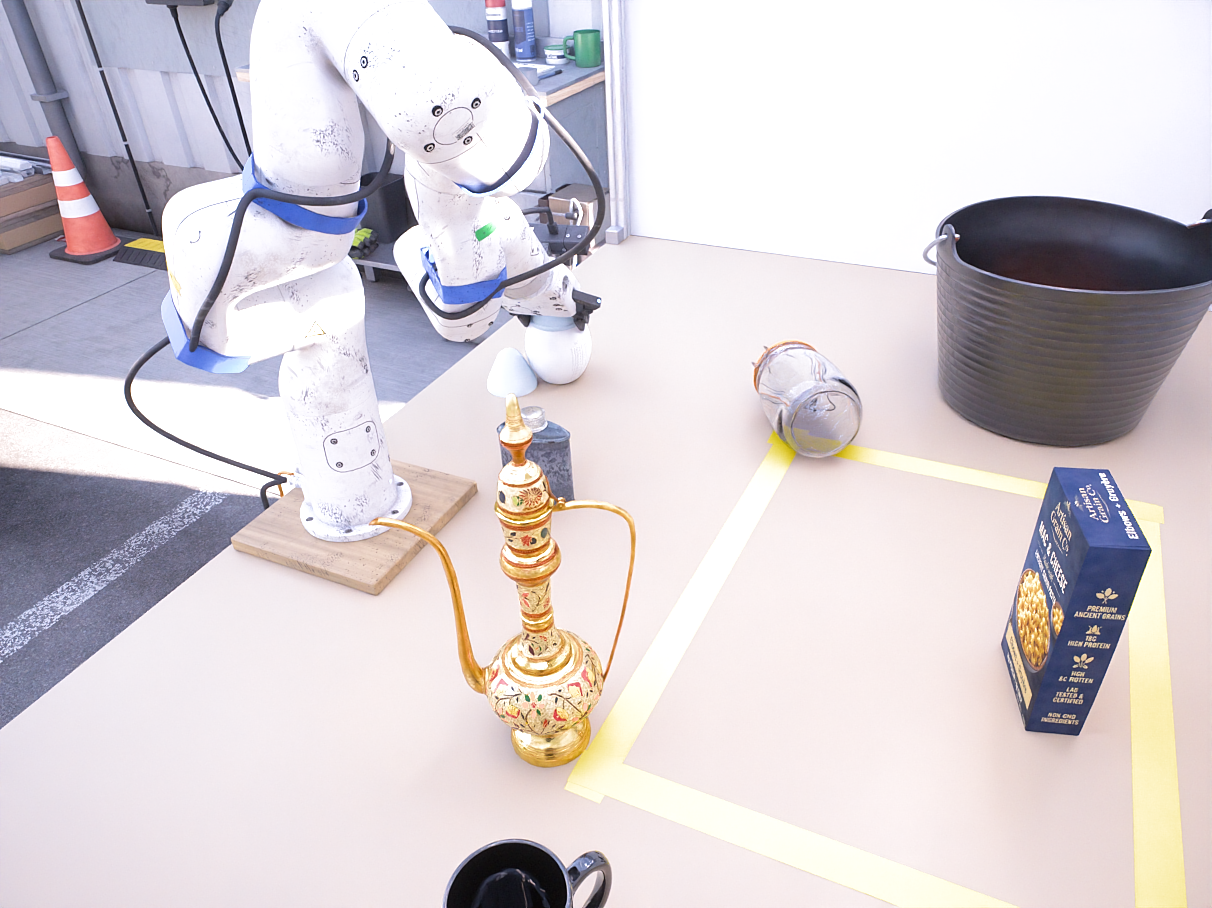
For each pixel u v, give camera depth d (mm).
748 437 1163
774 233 1662
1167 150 1333
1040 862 669
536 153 745
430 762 760
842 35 1436
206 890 672
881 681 818
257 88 658
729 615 894
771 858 678
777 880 664
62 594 2112
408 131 631
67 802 739
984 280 1030
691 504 1048
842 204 1580
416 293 982
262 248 731
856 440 1149
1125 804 706
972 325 1082
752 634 872
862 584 925
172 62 3557
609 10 1546
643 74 1606
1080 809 704
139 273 3779
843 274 1592
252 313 811
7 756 780
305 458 946
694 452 1138
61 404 2869
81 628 2016
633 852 686
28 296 3612
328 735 787
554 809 719
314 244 759
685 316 1470
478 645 871
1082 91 1339
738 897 654
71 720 810
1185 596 896
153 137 3863
